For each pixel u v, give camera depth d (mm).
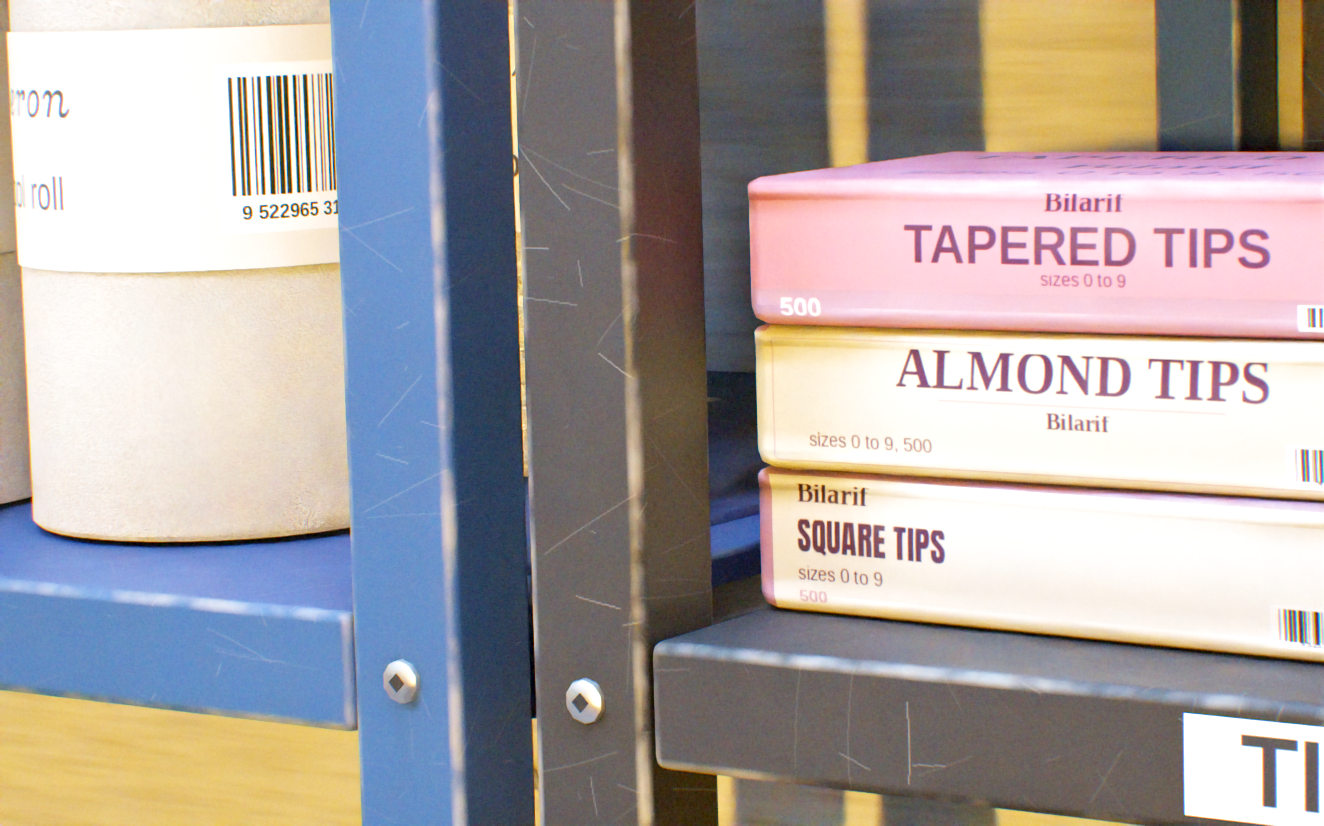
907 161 824
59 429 922
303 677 820
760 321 1274
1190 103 1133
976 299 752
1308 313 715
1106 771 707
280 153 903
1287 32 1150
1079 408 742
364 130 790
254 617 826
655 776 771
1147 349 734
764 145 1265
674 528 773
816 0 1246
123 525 913
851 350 773
